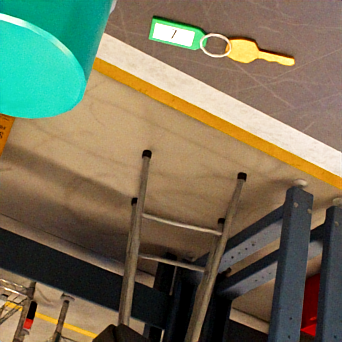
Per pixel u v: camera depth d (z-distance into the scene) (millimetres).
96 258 3003
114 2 344
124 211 2662
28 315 3391
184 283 2756
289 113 617
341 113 606
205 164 2339
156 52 586
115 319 3480
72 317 3553
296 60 566
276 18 535
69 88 313
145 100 2135
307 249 2200
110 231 2800
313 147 649
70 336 3761
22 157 2492
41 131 2350
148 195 2546
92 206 2673
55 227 2850
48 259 2580
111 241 2863
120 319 2301
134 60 598
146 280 3086
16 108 331
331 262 2223
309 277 2818
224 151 2266
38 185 2621
